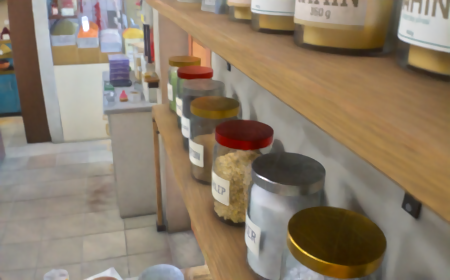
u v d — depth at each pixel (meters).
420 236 0.391
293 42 0.326
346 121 0.175
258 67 0.273
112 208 3.124
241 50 0.305
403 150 0.141
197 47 2.178
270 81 0.255
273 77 0.249
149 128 2.775
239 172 0.541
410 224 0.406
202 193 0.653
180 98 0.887
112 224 2.927
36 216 2.986
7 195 3.245
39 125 4.191
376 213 0.462
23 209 3.065
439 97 0.187
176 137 0.872
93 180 3.533
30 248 2.630
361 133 0.165
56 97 4.072
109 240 2.752
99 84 4.145
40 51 3.847
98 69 4.081
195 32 0.457
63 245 2.682
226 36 0.349
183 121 0.780
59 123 4.186
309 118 0.208
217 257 0.507
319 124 0.199
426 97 0.186
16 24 3.728
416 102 0.178
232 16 0.510
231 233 0.555
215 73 1.116
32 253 2.583
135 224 2.933
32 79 3.984
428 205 0.131
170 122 0.958
